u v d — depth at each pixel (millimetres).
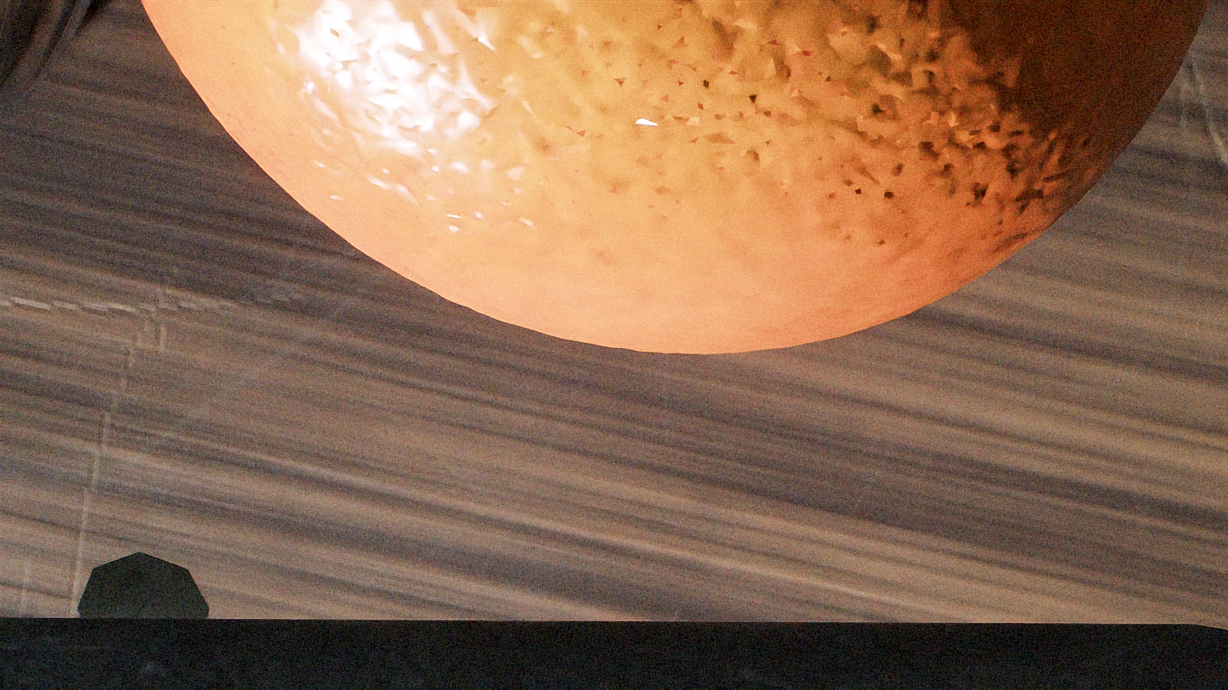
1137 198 258
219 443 273
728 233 197
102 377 273
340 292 268
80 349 272
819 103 190
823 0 186
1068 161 207
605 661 56
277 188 266
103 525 276
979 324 263
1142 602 267
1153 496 265
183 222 268
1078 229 259
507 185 193
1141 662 57
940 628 58
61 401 274
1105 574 267
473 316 267
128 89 266
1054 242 260
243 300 269
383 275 267
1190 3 208
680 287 202
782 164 192
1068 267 260
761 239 198
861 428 266
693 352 218
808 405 266
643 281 201
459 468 271
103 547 277
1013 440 265
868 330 264
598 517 271
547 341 267
